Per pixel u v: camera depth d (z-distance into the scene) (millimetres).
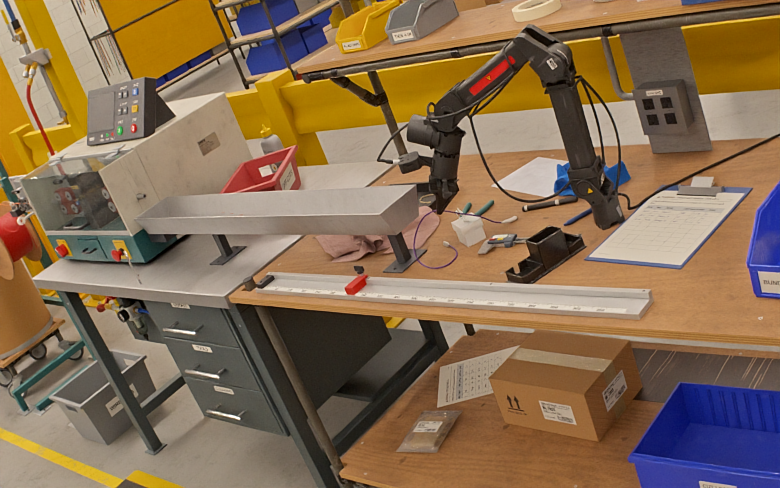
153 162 2859
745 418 2128
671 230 1867
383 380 2984
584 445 2332
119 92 2931
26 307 4361
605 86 2509
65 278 3071
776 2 1645
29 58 3349
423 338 3133
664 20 1808
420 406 2767
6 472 3767
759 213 1551
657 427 2122
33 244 3905
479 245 2142
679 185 2007
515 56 1875
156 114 2920
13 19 3324
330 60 2456
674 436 2187
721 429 2177
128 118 2899
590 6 1993
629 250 1859
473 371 2831
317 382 2792
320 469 2736
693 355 2489
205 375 2727
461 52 2170
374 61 2363
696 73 2320
